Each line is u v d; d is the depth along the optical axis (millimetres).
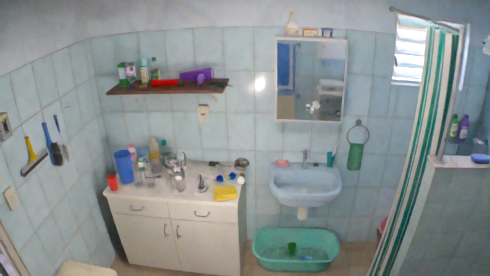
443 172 1245
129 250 2437
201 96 2285
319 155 2391
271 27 2009
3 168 1372
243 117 2322
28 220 1561
